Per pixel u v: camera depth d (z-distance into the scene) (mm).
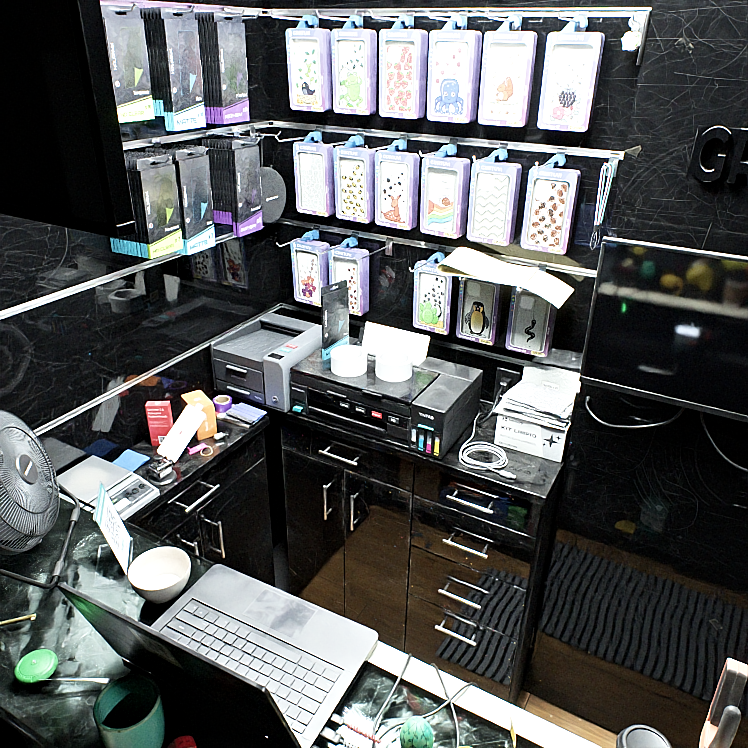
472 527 1696
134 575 1084
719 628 1608
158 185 1416
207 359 1910
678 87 1195
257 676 931
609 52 1408
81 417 1557
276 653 967
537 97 1517
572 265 1635
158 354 1731
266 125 1899
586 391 1528
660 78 1203
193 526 1704
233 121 1625
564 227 1565
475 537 1705
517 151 1589
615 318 1340
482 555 1673
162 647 763
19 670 937
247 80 1776
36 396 1434
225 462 1760
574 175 1500
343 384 1711
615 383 1411
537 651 1946
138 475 1609
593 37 1369
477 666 1904
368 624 2080
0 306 1311
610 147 1483
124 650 900
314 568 2101
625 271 1283
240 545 1927
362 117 1755
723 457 1383
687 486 1499
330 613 1035
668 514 1552
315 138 1814
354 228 1910
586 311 1665
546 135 1541
